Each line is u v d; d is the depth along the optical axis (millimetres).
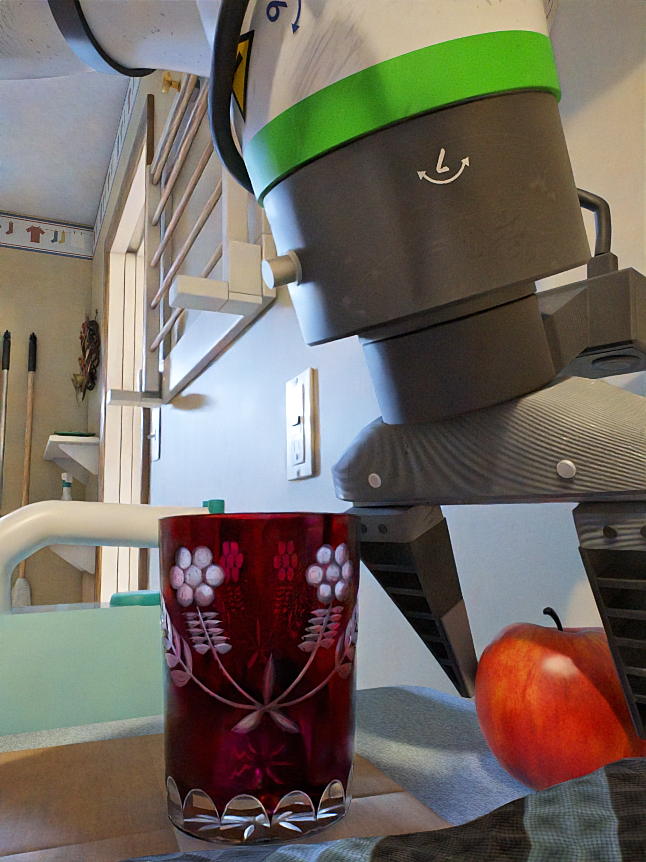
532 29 192
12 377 2913
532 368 217
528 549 402
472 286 189
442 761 296
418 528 273
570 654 250
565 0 396
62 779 274
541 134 195
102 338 2463
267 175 209
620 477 198
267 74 193
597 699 241
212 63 200
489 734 261
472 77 181
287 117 193
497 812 162
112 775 277
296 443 726
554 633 259
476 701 270
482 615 438
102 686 405
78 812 239
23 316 2970
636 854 140
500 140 187
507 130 187
